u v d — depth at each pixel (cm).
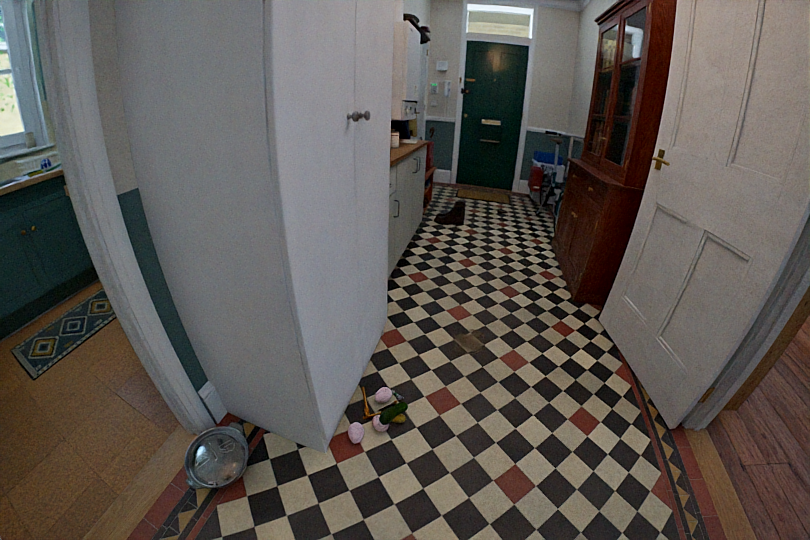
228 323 74.9
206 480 72.2
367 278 110.3
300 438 94.6
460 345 149.1
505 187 424.8
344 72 66.9
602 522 68.1
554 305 179.8
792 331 71.4
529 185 356.8
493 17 425.5
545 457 93.1
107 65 46.9
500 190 424.2
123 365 114.5
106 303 153.1
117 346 124.3
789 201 53.3
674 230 108.3
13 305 109.2
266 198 53.8
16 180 116.9
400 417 107.5
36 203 120.1
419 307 176.6
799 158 48.7
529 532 69.6
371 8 72.8
